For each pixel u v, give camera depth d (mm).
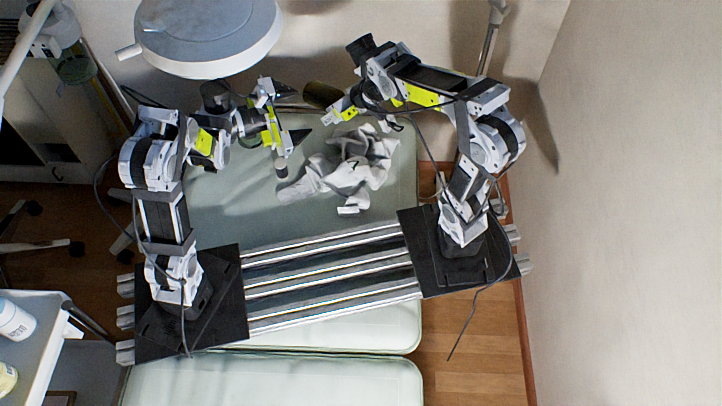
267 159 1380
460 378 1750
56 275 1921
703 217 870
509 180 2104
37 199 2092
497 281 1086
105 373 1273
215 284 1127
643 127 1074
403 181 1354
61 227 2027
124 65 1776
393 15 1569
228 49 709
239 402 1055
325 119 1146
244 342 1143
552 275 1572
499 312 1876
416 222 1229
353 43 1042
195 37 708
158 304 1101
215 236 1254
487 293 1913
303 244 1204
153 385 1069
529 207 1825
